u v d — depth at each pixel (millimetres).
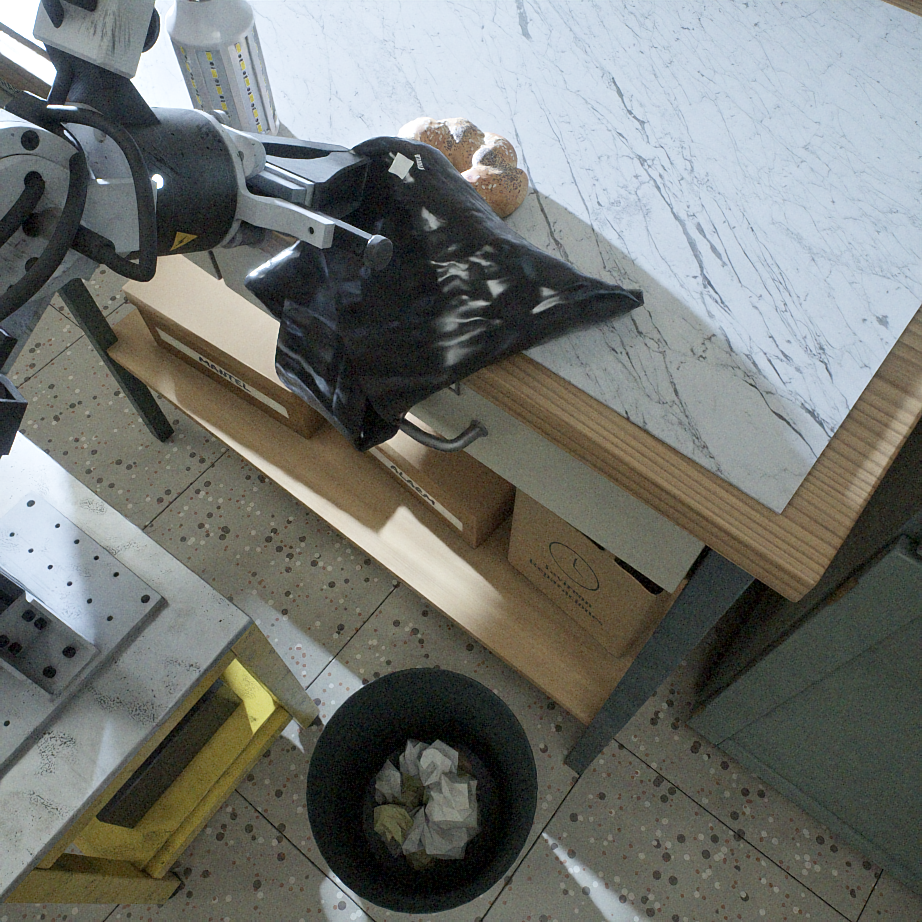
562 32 586
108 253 248
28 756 763
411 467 1020
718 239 493
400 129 516
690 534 437
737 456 423
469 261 427
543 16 594
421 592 1048
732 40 582
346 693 1258
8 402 281
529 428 511
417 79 562
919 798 868
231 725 1089
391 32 585
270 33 585
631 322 464
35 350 1560
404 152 422
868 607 668
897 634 678
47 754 764
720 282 478
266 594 1332
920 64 569
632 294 458
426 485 1025
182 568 850
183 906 1123
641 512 496
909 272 481
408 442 1025
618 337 459
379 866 1122
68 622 813
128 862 998
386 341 451
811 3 602
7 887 712
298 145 397
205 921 1114
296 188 337
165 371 1208
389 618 1314
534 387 446
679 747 1221
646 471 423
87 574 836
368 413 516
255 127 516
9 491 892
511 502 1063
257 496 1416
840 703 830
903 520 609
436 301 434
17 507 872
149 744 795
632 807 1182
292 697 1076
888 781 887
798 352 454
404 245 429
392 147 420
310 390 502
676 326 463
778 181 516
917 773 831
